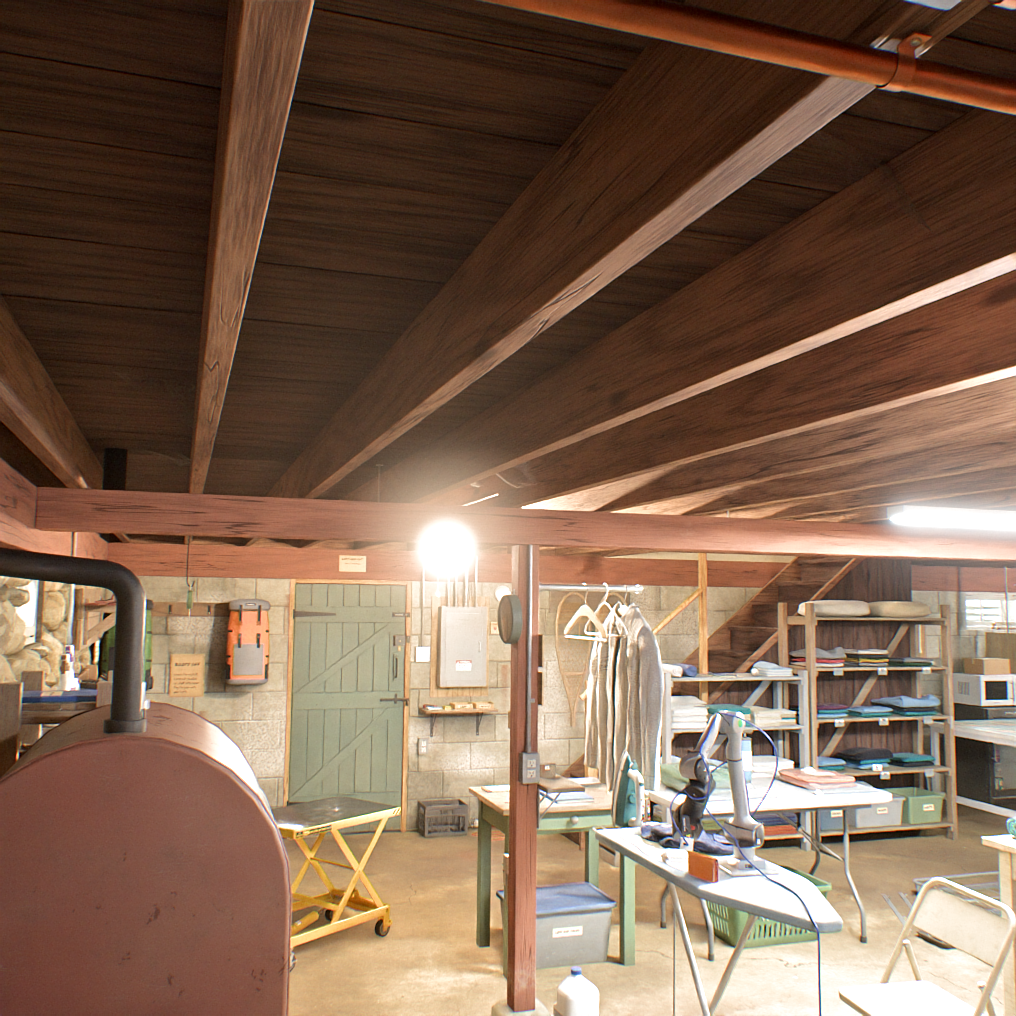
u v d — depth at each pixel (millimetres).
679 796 4884
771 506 4280
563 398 2273
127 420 3119
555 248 1213
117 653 2055
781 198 1358
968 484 3210
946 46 985
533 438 2458
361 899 5036
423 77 1056
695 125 884
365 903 5022
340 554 7247
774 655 7300
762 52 629
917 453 2872
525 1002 3781
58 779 1905
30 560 2012
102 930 1906
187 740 2101
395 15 944
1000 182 1063
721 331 1609
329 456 3034
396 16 946
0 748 2631
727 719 3000
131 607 2063
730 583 8260
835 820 6913
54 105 1125
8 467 2805
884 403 1825
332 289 1779
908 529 4518
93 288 1796
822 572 8152
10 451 3178
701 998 3067
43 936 1873
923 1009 3086
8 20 961
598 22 597
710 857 2901
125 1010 1906
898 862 6513
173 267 1671
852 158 1234
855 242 1292
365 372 2428
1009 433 2554
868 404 1865
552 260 1221
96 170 1296
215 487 4964
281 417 3036
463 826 7122
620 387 1976
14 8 941
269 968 1996
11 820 1873
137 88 1086
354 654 7215
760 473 2928
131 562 6786
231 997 1969
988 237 1076
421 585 7421
